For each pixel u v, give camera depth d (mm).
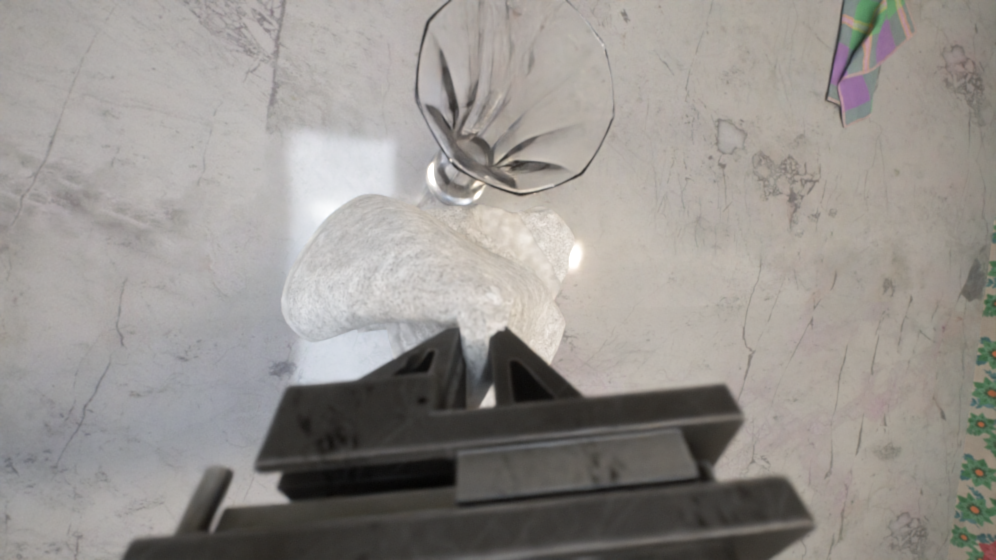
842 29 431
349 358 332
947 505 571
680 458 65
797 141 434
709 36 393
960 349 544
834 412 489
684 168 399
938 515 567
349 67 312
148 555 56
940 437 551
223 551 56
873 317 491
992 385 539
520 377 116
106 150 276
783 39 416
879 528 534
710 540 56
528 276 255
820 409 482
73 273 278
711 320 426
